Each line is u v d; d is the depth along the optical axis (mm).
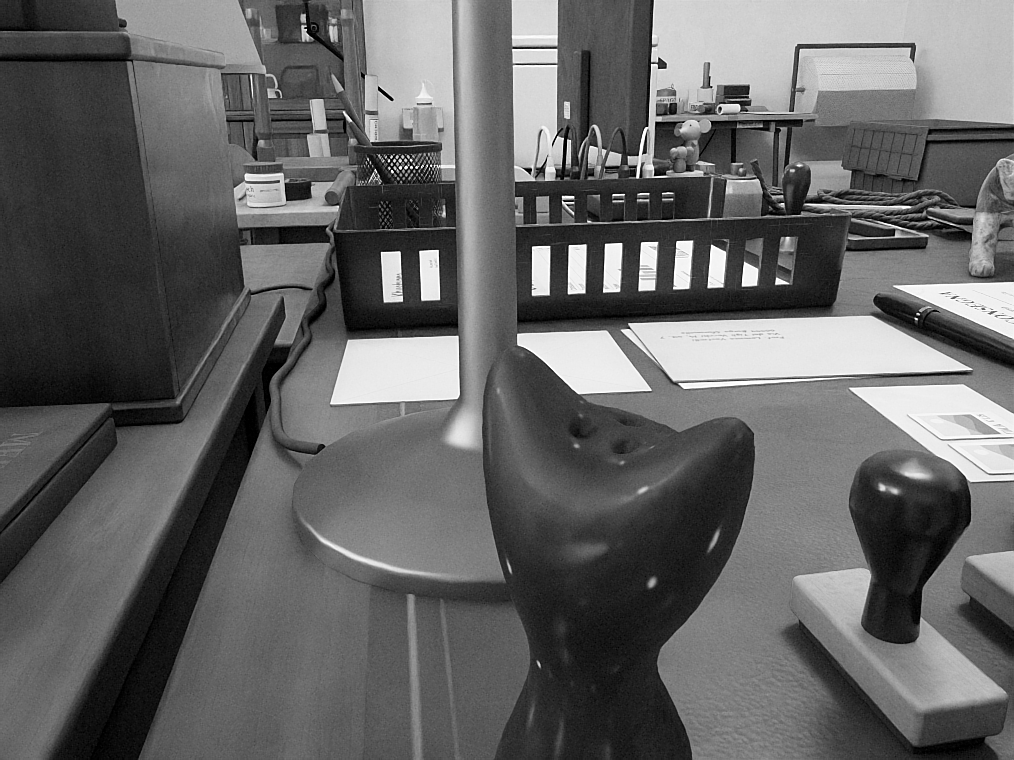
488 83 278
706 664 235
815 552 290
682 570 105
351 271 542
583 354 501
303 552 294
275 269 1142
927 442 375
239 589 273
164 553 348
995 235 692
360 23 3778
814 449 371
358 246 537
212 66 613
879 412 411
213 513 580
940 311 588
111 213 429
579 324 566
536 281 643
